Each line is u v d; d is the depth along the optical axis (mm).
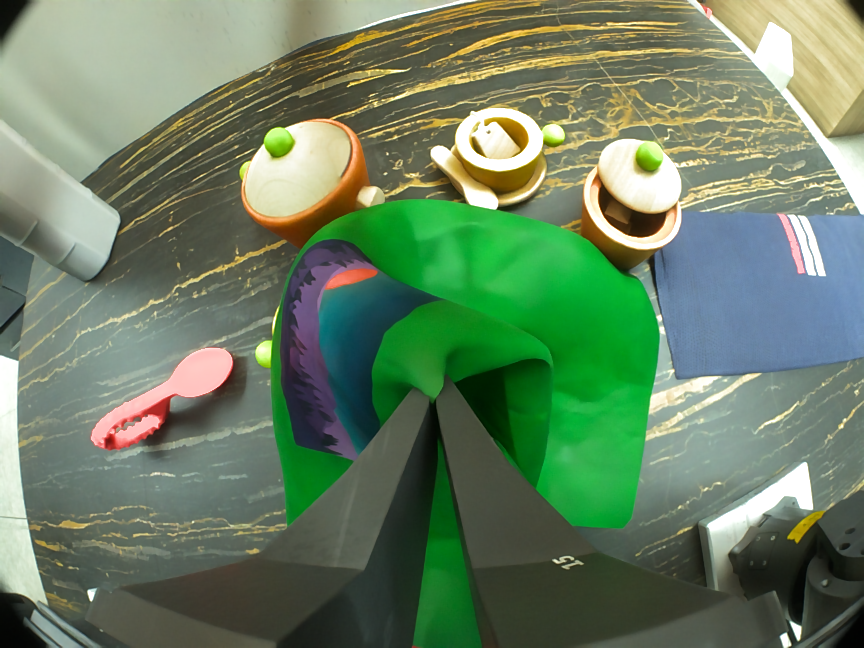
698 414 191
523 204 246
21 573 873
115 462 234
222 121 326
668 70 271
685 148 244
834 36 638
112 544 212
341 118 295
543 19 310
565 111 267
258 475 217
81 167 347
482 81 287
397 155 273
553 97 272
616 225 207
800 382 182
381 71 308
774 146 235
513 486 56
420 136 276
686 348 202
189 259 276
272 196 182
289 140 174
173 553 206
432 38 316
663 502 180
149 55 270
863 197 869
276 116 311
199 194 297
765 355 190
